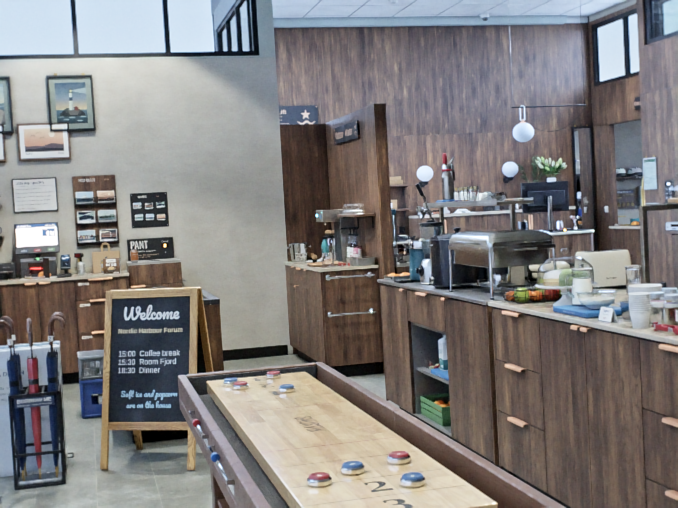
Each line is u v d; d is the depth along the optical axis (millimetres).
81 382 7102
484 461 2223
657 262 10348
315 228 9721
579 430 4002
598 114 13963
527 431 4488
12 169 9019
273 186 9603
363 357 8255
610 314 3775
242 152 9521
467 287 5640
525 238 4922
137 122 9274
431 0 12322
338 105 13250
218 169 9470
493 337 4796
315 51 13152
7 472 5606
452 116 13644
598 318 3925
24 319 8530
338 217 8862
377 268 8260
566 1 12883
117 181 9247
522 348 4480
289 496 2124
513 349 4577
